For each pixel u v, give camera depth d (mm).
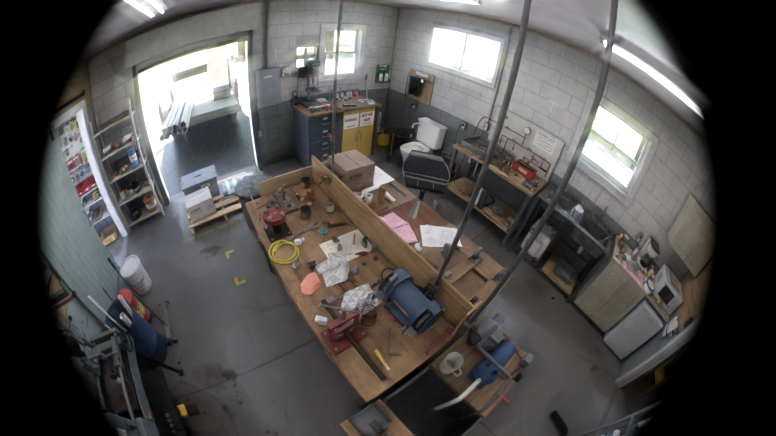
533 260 2875
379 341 1201
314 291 1377
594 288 2047
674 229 1221
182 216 2830
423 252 1728
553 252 2917
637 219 1789
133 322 1150
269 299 2207
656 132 1267
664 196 1374
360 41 3502
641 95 1273
